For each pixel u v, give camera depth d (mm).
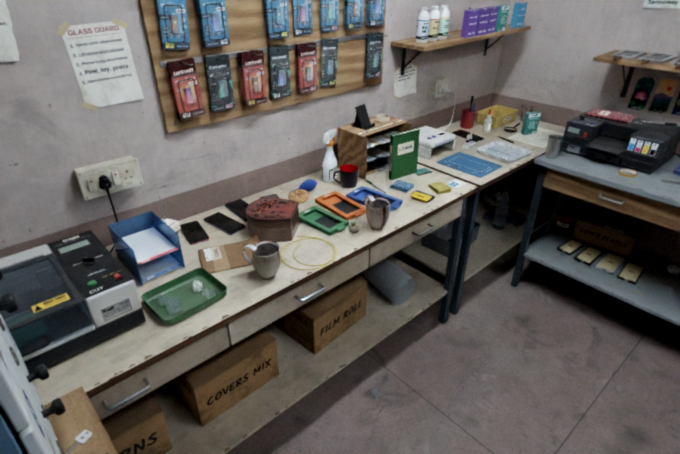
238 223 1712
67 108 1365
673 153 2259
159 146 1595
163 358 1187
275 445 1821
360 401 1998
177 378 1662
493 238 2731
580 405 1996
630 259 2520
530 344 2296
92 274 1209
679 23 2177
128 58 1421
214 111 1651
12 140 1307
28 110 1304
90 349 1185
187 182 1721
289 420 1916
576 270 2429
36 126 1331
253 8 1621
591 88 2537
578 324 2424
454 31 2426
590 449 1824
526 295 2622
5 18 1197
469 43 2591
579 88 2581
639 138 2094
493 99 2983
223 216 1755
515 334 2355
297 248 1587
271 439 1843
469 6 2462
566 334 2360
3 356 391
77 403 976
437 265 2491
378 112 2295
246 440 1839
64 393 1070
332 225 1712
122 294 1182
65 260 1262
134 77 1452
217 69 1596
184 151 1665
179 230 1685
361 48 2036
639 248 2643
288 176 2051
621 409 1983
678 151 2348
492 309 2517
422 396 2023
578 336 2349
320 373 1850
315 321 1843
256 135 1850
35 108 1313
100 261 1259
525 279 2750
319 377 1832
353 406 1976
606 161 2227
